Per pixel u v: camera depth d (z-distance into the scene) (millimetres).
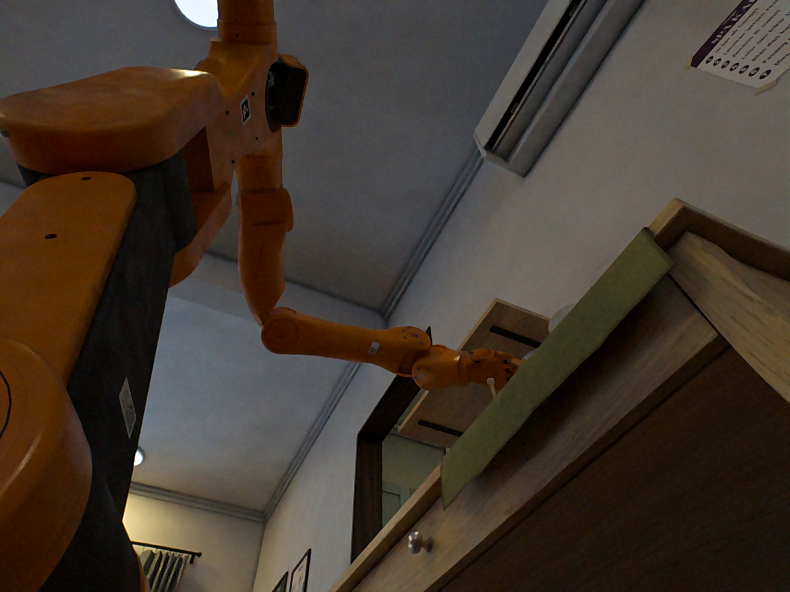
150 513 4215
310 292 3009
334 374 3507
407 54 2255
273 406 3708
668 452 515
